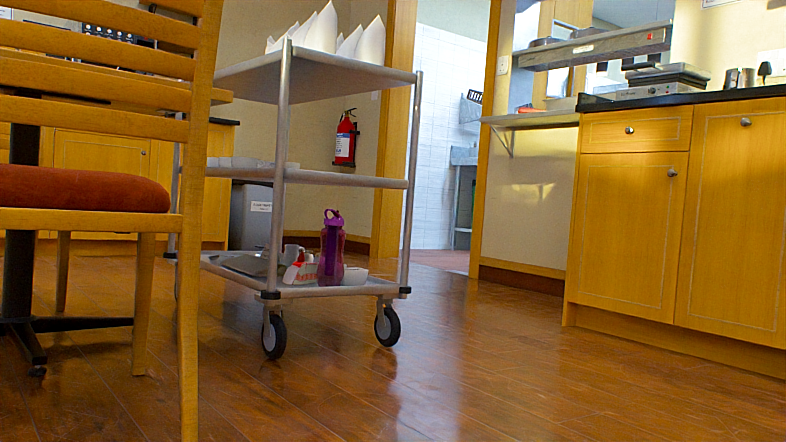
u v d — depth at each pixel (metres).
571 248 2.467
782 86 1.852
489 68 3.791
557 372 1.771
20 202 0.984
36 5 0.932
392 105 4.684
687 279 2.085
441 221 5.949
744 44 2.613
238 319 2.157
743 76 2.287
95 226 1.033
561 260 3.319
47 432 1.119
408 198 1.889
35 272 2.865
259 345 1.822
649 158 2.211
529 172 3.522
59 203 1.013
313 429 1.211
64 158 3.421
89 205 1.039
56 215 0.999
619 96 2.471
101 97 1.009
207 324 2.048
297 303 2.544
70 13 0.956
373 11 4.881
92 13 0.972
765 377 1.915
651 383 1.736
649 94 2.368
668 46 3.043
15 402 1.253
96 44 0.986
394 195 4.761
